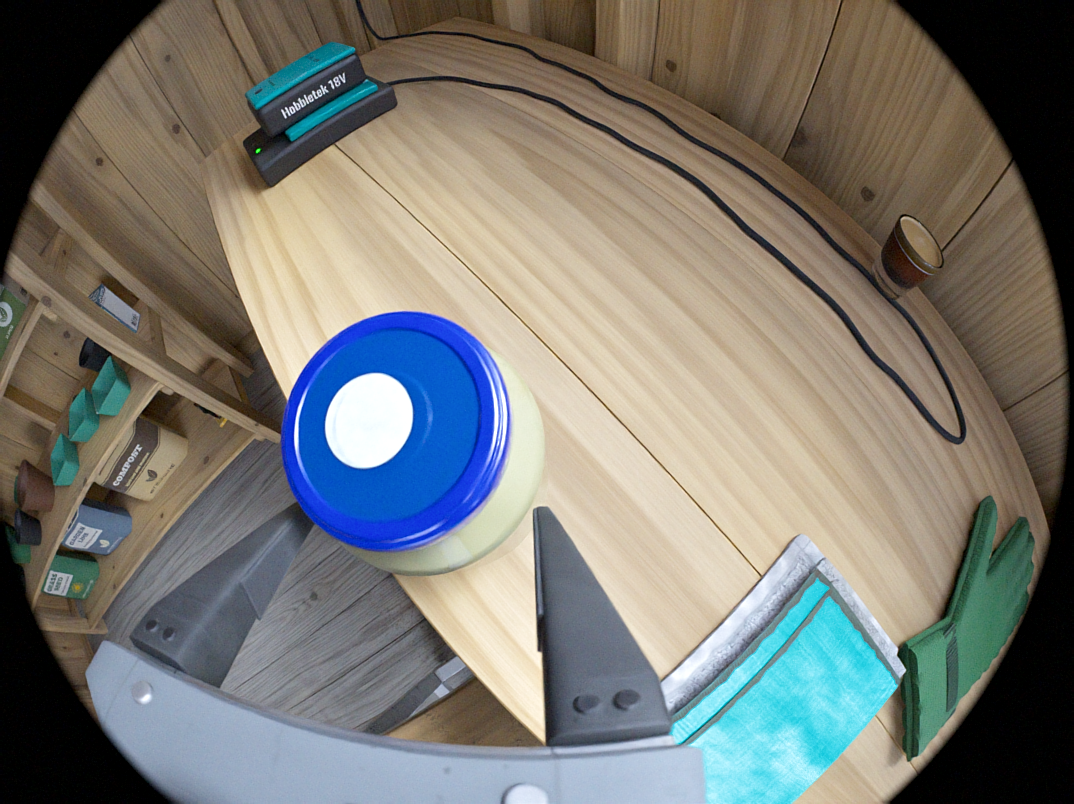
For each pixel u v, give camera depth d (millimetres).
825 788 131
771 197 286
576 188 294
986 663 115
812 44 221
